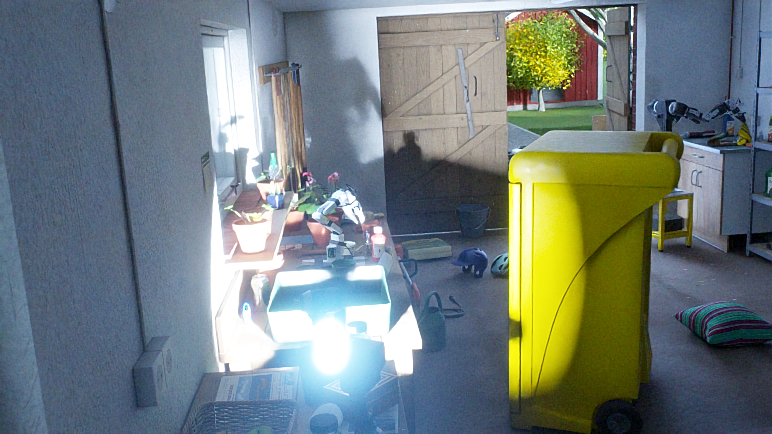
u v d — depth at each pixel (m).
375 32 6.742
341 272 2.918
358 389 1.602
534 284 3.433
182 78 2.167
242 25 3.655
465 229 7.174
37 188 1.096
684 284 5.554
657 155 3.119
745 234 6.817
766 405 3.711
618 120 7.822
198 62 2.433
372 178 7.009
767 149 5.763
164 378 1.588
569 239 3.331
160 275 1.772
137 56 1.693
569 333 3.441
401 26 7.014
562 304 3.424
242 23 3.660
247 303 2.692
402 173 7.297
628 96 7.328
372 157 6.969
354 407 1.620
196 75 2.384
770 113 6.414
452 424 3.689
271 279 3.000
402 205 7.332
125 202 1.513
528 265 3.408
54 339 1.123
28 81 1.089
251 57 3.952
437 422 3.716
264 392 2.037
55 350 1.124
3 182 1.002
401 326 2.586
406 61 7.082
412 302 5.478
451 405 3.884
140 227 1.628
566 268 3.364
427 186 7.338
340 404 1.856
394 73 7.098
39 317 1.074
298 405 1.717
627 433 3.403
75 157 1.260
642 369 3.590
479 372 4.255
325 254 3.540
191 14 2.366
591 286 3.359
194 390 2.060
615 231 3.252
